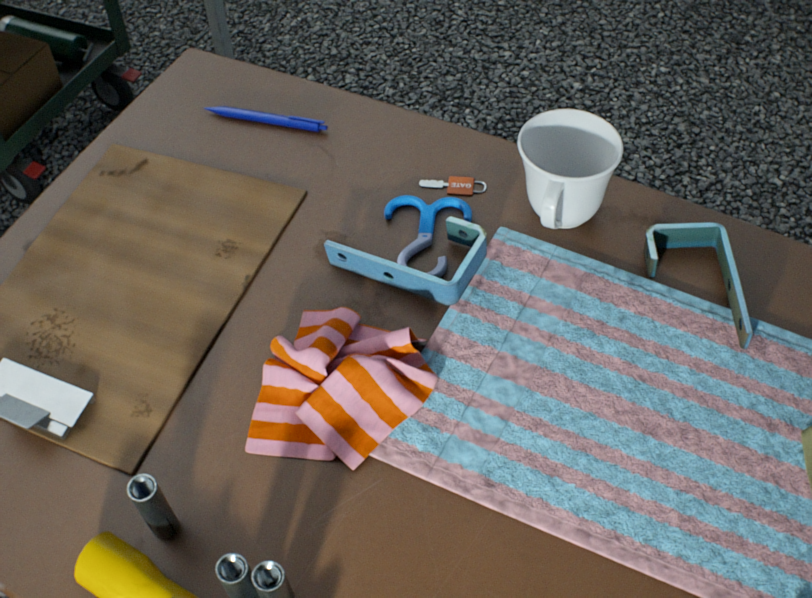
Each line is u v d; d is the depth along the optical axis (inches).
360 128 36.55
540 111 78.31
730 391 28.33
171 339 30.51
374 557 25.81
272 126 36.89
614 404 28.28
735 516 25.76
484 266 31.80
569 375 29.01
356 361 28.12
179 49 86.15
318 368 28.32
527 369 29.22
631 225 32.90
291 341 30.45
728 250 30.52
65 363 30.09
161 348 30.30
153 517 25.13
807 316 30.15
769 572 24.64
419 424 28.19
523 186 34.25
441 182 34.43
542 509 26.31
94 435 28.36
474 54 83.42
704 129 76.22
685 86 79.99
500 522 26.30
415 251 32.31
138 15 90.33
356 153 35.69
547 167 33.24
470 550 25.82
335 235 33.16
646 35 84.88
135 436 28.30
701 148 75.19
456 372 29.27
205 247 32.90
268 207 33.94
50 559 25.97
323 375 28.30
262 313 31.20
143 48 87.10
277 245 33.00
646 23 85.81
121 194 34.79
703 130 76.23
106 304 31.54
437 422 28.21
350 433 27.82
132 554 24.40
